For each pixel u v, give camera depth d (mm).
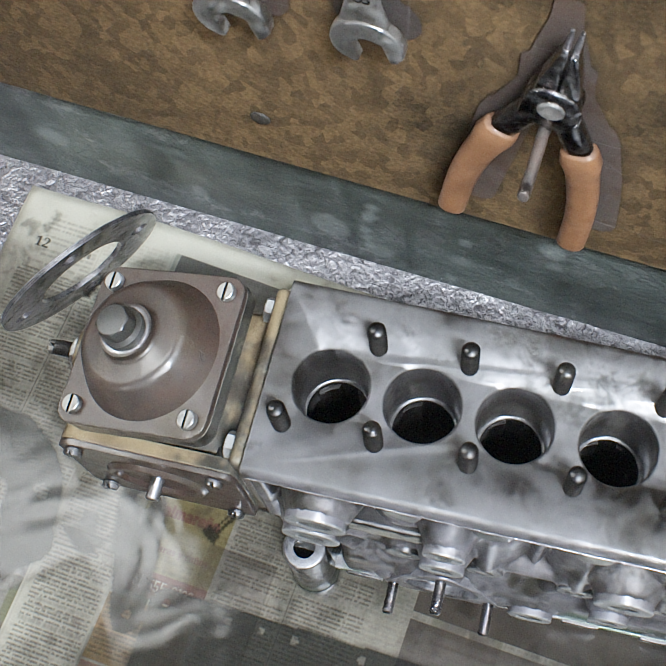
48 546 706
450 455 513
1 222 787
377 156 596
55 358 750
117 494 717
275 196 728
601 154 525
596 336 758
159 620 690
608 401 522
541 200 585
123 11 543
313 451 513
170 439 501
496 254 706
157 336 500
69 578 699
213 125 622
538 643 684
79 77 619
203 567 701
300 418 519
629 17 434
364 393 566
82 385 522
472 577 622
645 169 528
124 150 736
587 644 684
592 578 554
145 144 718
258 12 480
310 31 510
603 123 502
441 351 531
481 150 520
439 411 598
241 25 523
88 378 506
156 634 687
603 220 581
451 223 686
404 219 701
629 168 532
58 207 790
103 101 636
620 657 682
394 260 763
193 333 502
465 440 515
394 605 693
